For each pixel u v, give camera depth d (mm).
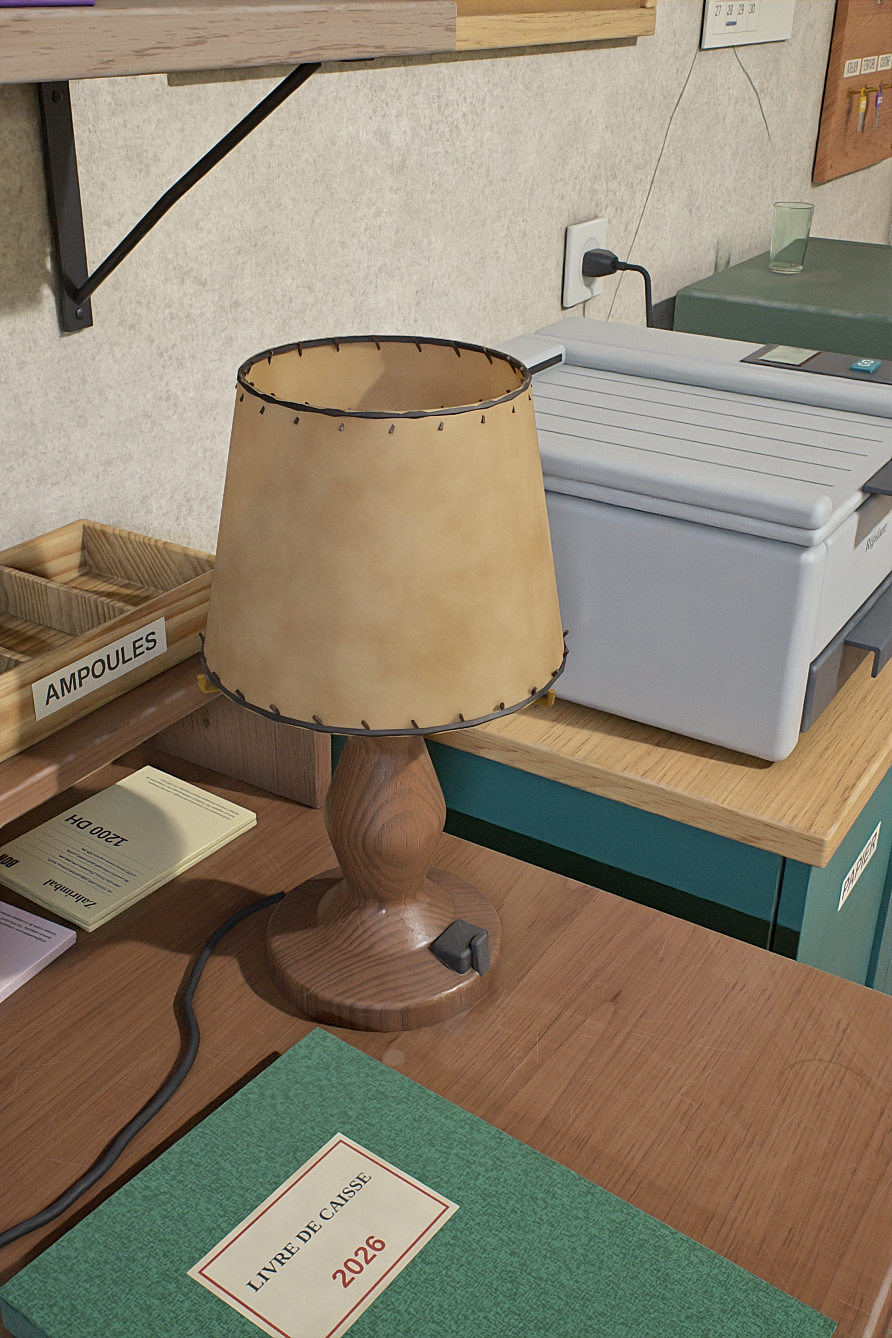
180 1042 756
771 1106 722
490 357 712
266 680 661
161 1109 712
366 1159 655
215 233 1005
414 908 791
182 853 898
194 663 815
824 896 962
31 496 917
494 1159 657
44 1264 602
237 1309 583
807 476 955
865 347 1585
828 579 909
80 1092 722
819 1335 578
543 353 1178
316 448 617
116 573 893
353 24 648
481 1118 710
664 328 1767
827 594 917
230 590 671
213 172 987
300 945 793
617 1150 693
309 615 640
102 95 884
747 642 914
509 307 1406
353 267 1160
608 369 1190
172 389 1007
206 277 1008
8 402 881
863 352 1589
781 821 890
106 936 836
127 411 973
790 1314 586
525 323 1444
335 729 651
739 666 924
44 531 935
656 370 1166
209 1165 651
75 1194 657
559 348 1198
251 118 770
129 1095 720
